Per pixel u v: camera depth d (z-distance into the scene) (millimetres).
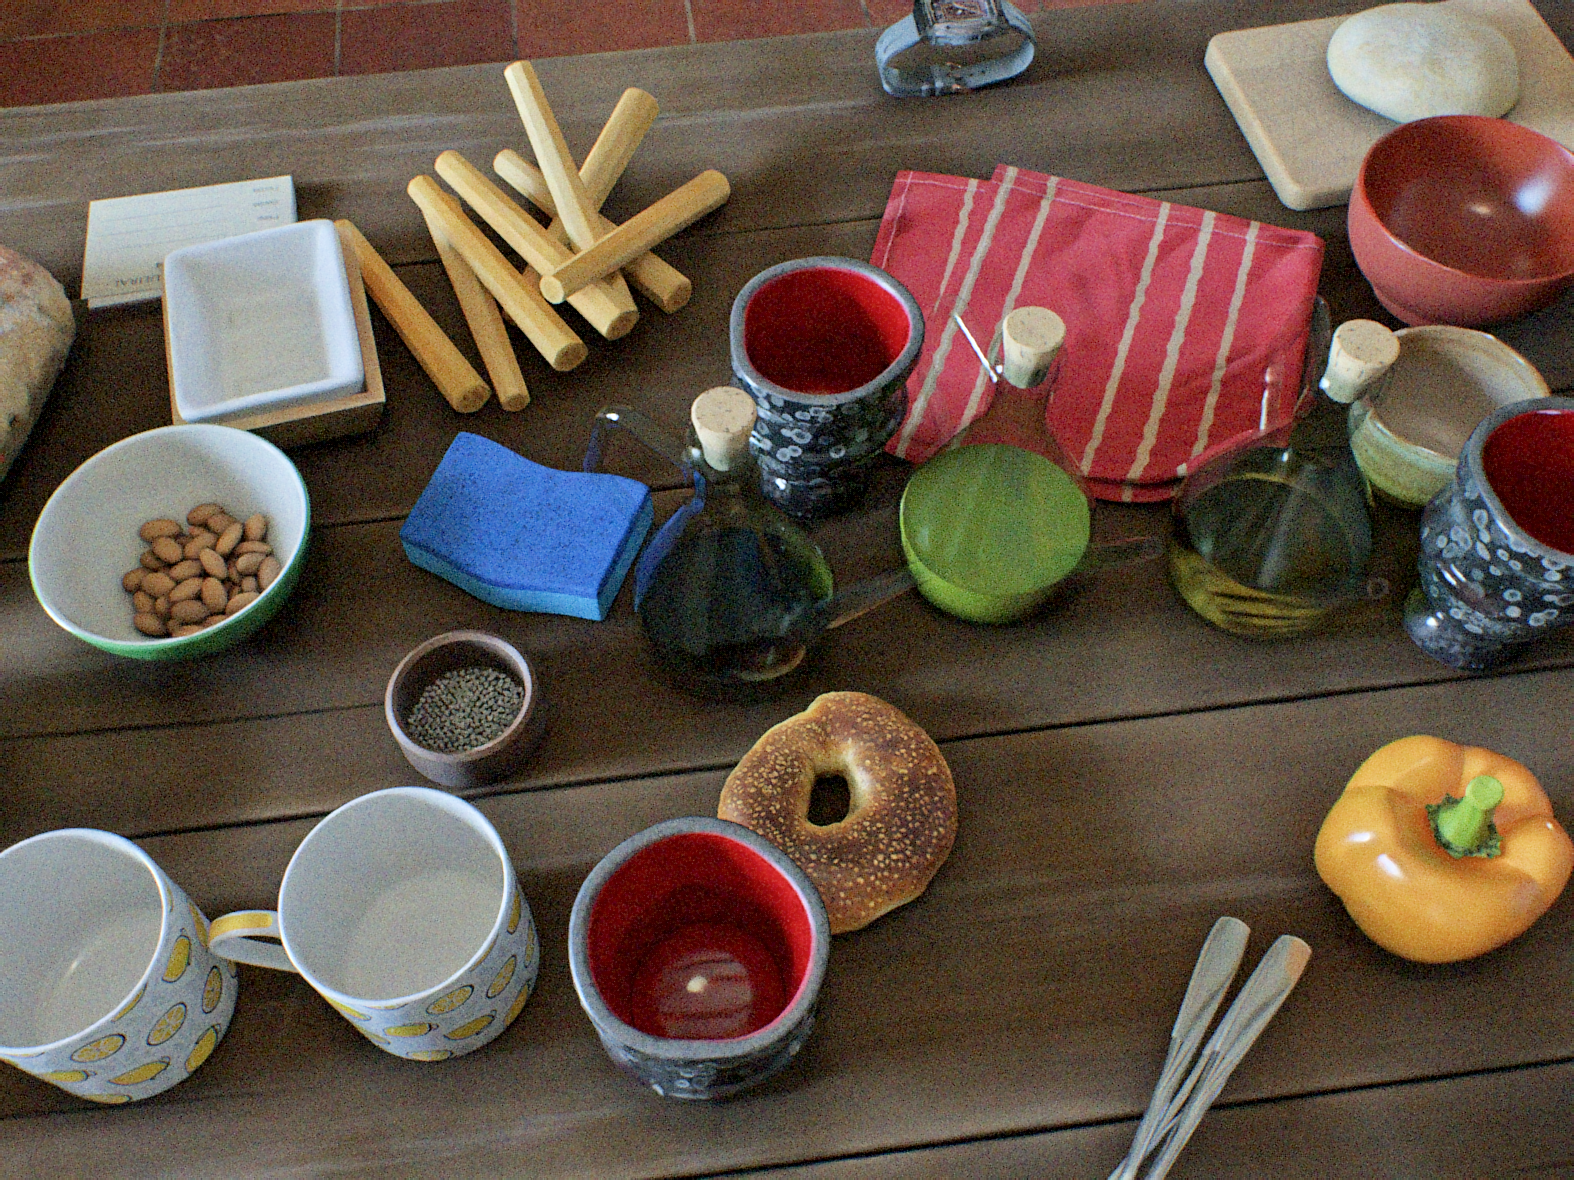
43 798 629
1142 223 798
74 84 2040
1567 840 529
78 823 622
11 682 660
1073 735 637
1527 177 755
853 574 684
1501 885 521
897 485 711
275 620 676
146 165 843
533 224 757
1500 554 571
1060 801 621
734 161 837
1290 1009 572
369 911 589
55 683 659
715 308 776
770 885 500
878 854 575
